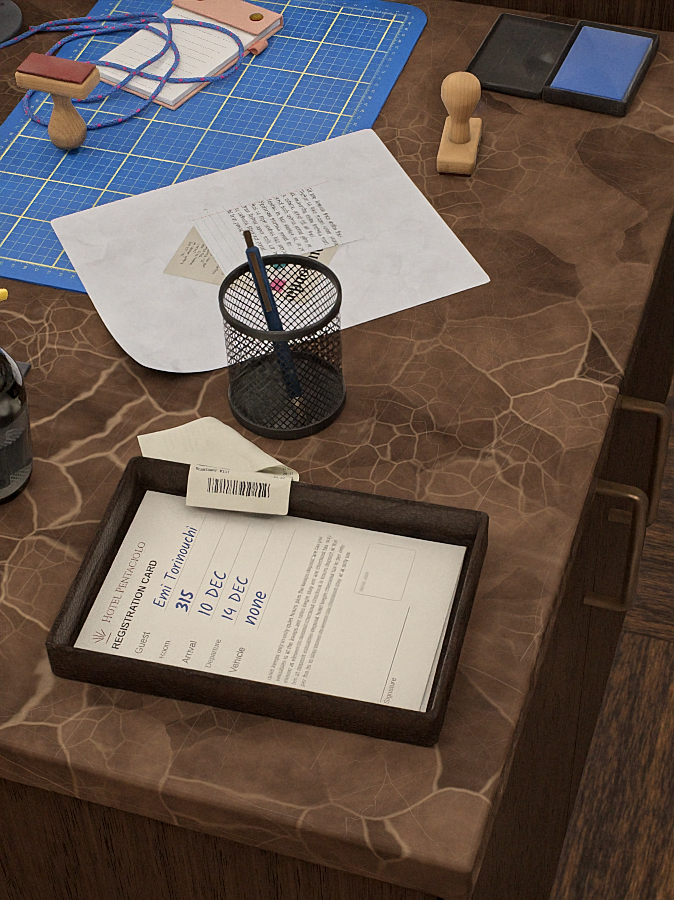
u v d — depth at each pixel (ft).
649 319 4.749
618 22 5.075
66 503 3.799
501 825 3.748
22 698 3.434
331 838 3.206
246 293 4.257
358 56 4.975
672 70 4.888
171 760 3.320
